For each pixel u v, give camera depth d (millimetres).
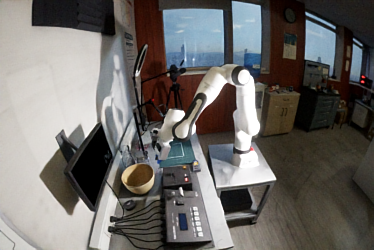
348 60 2370
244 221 1326
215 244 548
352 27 1697
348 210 1053
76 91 579
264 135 2517
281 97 2202
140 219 660
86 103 674
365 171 1179
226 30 2153
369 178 1086
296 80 2546
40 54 314
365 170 1181
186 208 671
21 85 250
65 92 493
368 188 1074
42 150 346
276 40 2135
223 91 2498
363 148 1920
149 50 2028
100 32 771
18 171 228
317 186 1513
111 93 1034
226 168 1086
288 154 2145
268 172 1008
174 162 1037
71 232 384
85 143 470
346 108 2679
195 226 594
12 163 210
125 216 670
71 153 506
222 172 1054
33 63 288
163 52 2074
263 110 2437
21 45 214
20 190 219
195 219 622
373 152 1056
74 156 404
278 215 1312
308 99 2442
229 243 545
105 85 925
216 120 2744
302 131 2702
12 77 208
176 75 1352
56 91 433
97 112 799
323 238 920
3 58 156
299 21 1950
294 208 1338
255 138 2581
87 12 547
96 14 643
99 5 659
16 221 166
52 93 409
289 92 2252
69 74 514
